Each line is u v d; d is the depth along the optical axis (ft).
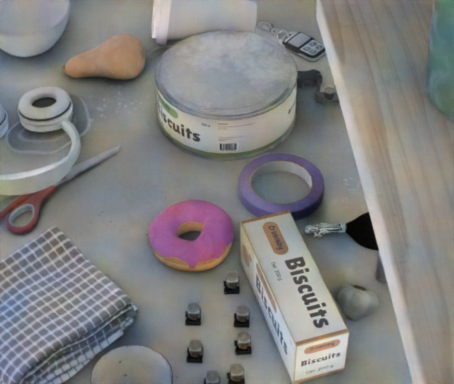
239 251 4.123
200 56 4.642
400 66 2.416
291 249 3.819
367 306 3.793
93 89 4.857
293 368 3.607
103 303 3.675
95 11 5.318
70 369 3.666
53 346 3.510
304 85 4.869
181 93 4.455
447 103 2.249
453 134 2.244
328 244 4.147
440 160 2.184
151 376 3.502
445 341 1.842
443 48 2.175
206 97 4.435
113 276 4.032
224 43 4.711
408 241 2.018
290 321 3.579
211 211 4.112
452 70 2.182
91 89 4.857
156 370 3.458
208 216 4.099
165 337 3.819
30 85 4.885
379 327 3.845
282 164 4.424
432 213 2.072
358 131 2.252
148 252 4.121
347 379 3.677
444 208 2.082
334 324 3.568
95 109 4.753
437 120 2.277
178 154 4.530
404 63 2.424
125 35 4.786
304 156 4.517
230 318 3.882
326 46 2.537
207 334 3.828
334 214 4.266
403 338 1.904
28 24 5.185
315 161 4.494
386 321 3.864
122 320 3.715
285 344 3.646
